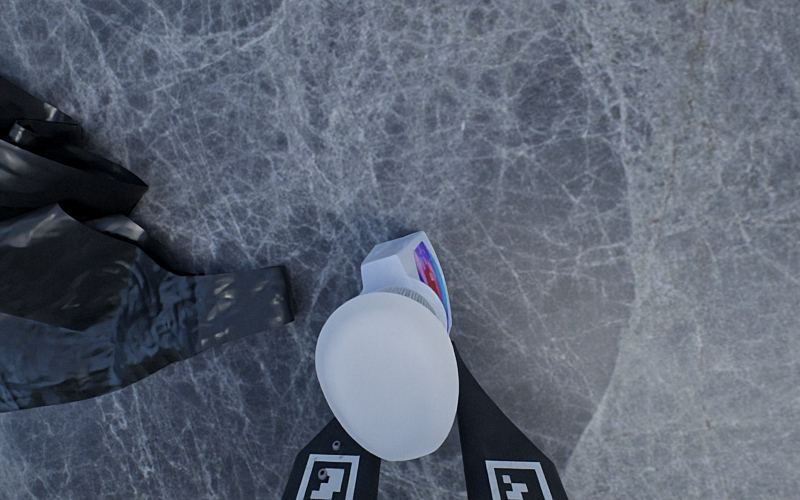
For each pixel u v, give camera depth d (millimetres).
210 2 245
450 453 237
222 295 217
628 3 211
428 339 74
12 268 203
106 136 261
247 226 249
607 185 216
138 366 250
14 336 263
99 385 267
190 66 250
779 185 204
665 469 219
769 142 204
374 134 234
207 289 217
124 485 272
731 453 214
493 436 111
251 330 218
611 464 223
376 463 107
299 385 249
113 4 255
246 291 221
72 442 276
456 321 232
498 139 224
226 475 260
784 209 204
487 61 223
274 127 243
